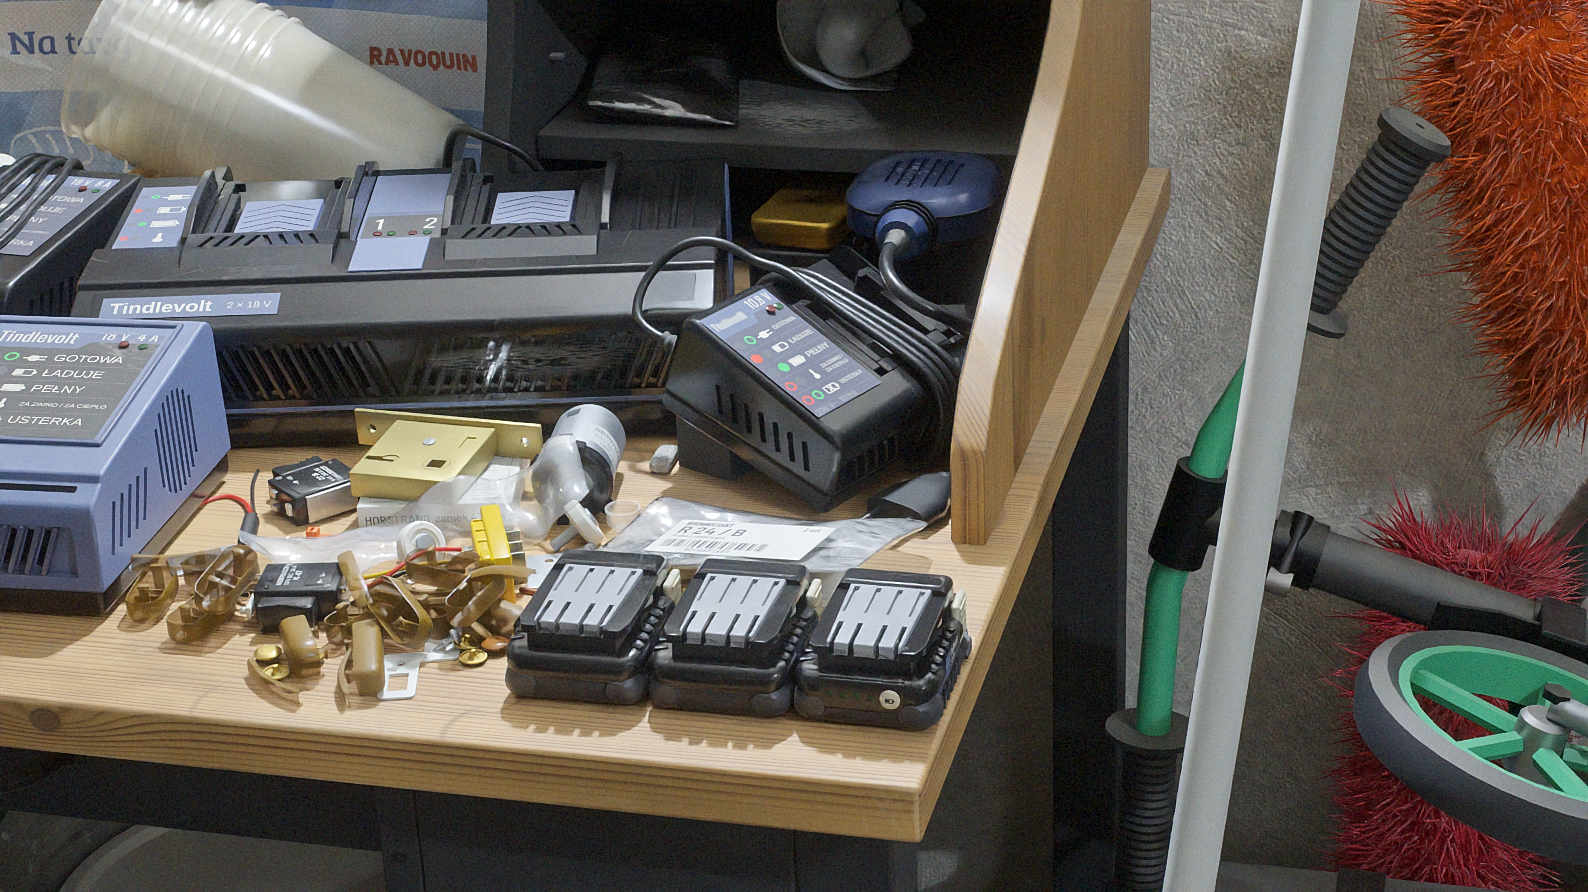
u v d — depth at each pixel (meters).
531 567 1.329
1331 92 1.195
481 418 1.459
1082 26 1.512
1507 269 1.658
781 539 1.282
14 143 1.856
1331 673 1.977
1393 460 1.896
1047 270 1.454
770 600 1.203
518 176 1.603
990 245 1.527
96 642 1.280
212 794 1.326
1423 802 1.835
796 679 1.179
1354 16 1.190
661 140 1.645
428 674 1.239
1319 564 1.597
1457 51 1.631
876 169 1.536
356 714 1.208
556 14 1.690
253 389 1.457
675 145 1.644
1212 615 1.269
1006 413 1.361
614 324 1.436
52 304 1.566
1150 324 1.900
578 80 1.739
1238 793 2.038
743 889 1.233
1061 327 1.514
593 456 1.362
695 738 1.177
